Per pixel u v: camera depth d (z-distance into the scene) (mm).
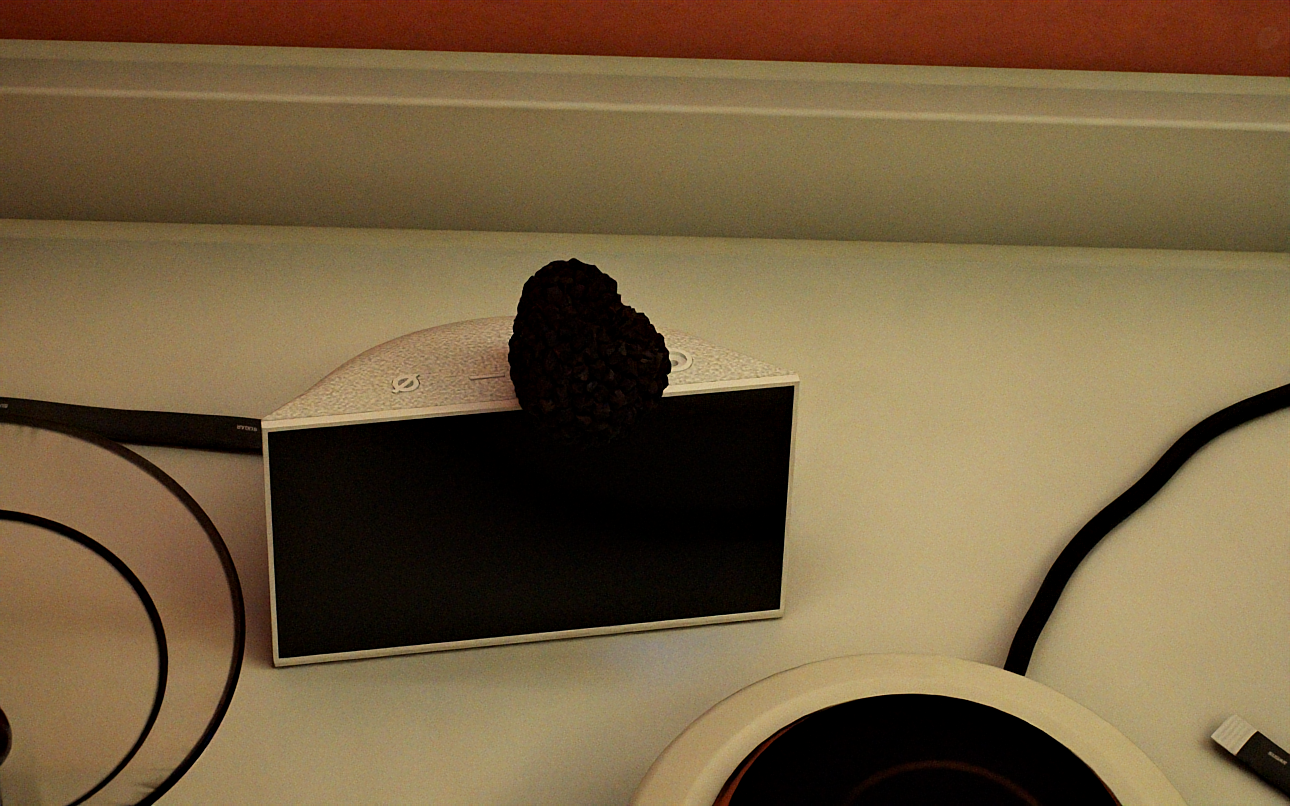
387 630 1000
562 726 996
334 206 1103
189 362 1076
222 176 1092
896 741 918
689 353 980
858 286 1112
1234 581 1044
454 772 983
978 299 1112
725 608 1018
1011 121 1081
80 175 1090
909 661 953
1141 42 1081
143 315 1087
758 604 1019
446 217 1108
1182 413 1086
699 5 1066
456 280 1104
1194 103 1089
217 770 979
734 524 999
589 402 925
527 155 1088
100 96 1065
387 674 1004
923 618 1028
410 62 1079
